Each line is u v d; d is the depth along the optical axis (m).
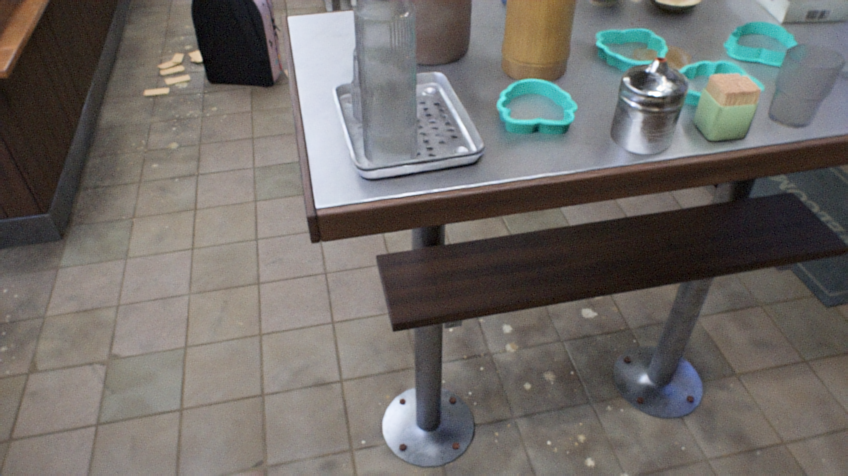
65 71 2.335
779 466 1.480
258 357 1.724
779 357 1.706
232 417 1.589
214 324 1.809
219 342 1.765
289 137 2.500
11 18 1.791
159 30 3.220
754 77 0.935
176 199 2.224
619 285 1.048
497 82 0.931
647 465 1.485
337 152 0.806
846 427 1.552
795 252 1.100
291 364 1.705
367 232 0.751
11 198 1.941
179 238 2.076
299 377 1.675
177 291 1.904
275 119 2.597
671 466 1.485
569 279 1.058
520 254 1.103
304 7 3.415
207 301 1.873
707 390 1.632
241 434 1.554
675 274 1.064
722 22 1.072
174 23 3.279
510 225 2.106
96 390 1.651
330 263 1.985
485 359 1.710
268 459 1.506
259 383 1.662
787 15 1.057
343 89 0.888
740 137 0.813
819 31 1.043
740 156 0.797
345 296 1.882
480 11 1.114
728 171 0.809
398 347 1.743
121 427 1.571
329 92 0.915
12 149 1.841
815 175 2.279
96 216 2.161
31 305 1.869
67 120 2.285
